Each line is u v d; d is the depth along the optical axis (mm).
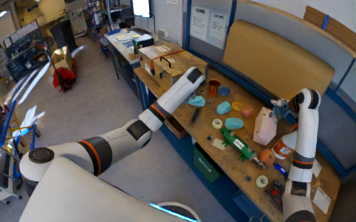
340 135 485
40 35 3013
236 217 981
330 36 252
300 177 312
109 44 1888
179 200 1248
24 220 55
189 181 1382
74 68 2644
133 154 1563
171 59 887
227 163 623
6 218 581
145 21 1743
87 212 80
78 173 104
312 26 292
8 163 960
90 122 1844
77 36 5030
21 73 2898
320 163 579
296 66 454
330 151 566
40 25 5417
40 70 3176
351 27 238
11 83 2895
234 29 627
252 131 745
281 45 480
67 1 5720
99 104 2091
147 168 1461
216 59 1133
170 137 1527
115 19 2640
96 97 2203
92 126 1798
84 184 96
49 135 1634
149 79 1042
